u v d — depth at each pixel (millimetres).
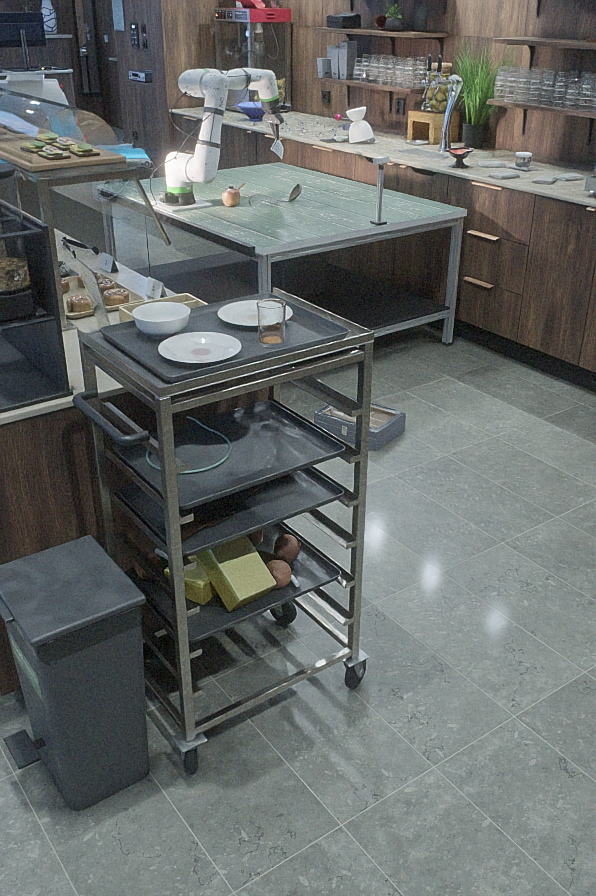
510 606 2801
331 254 5658
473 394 4268
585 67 4606
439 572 2964
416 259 5006
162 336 1935
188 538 2006
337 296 4879
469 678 2508
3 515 2090
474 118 5090
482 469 3601
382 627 2706
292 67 6641
